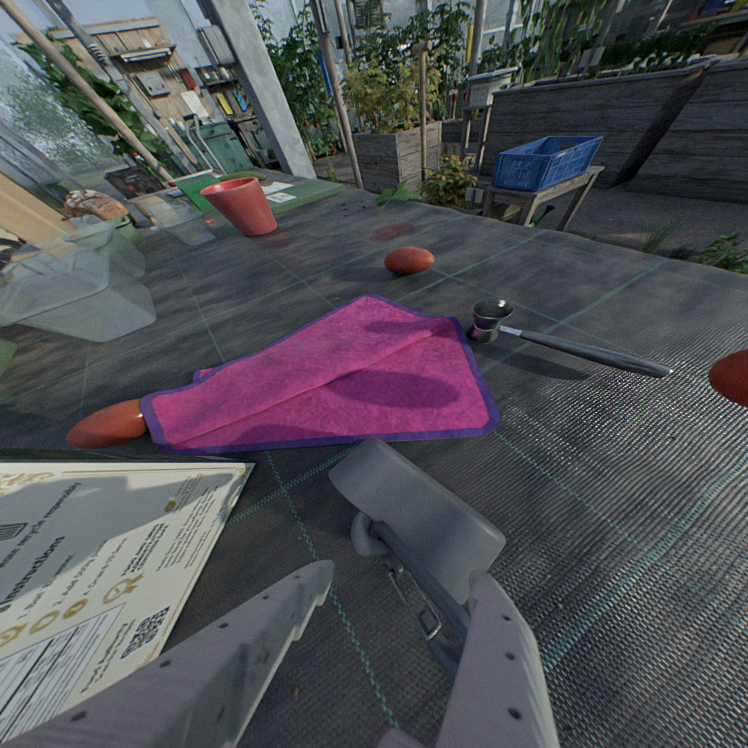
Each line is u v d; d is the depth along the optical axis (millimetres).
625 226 1605
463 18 2162
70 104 1811
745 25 3102
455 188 1639
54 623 83
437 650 73
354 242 398
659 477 137
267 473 170
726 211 1548
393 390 197
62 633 86
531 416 170
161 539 116
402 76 1349
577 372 186
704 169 1588
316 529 144
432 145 1704
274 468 172
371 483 115
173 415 201
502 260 301
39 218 593
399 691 102
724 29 3211
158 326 317
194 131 3622
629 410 163
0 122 3119
